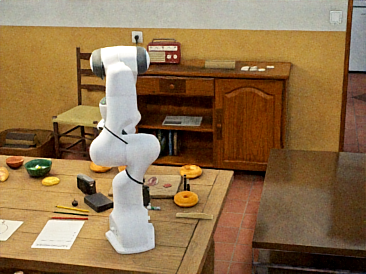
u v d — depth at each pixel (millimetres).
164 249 2242
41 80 5122
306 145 4796
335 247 2838
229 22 4610
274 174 3622
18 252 2250
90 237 2339
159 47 4575
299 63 4595
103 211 2537
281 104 4337
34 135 4983
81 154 5204
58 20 4911
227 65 4451
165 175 2816
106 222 2448
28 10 4939
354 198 3301
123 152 2196
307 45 4538
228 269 3502
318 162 3772
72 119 4657
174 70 4445
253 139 4472
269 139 4447
